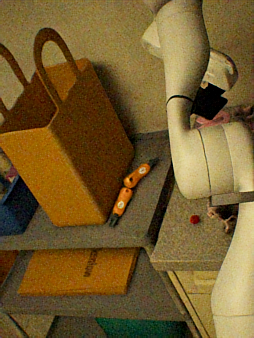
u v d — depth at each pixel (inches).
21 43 67.73
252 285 26.37
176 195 57.11
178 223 53.96
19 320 102.95
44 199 61.04
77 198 59.25
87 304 72.33
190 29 30.55
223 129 27.68
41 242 62.31
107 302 71.24
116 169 64.27
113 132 64.39
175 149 27.83
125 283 71.07
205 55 30.53
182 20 30.79
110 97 69.63
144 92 67.46
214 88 45.20
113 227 60.30
